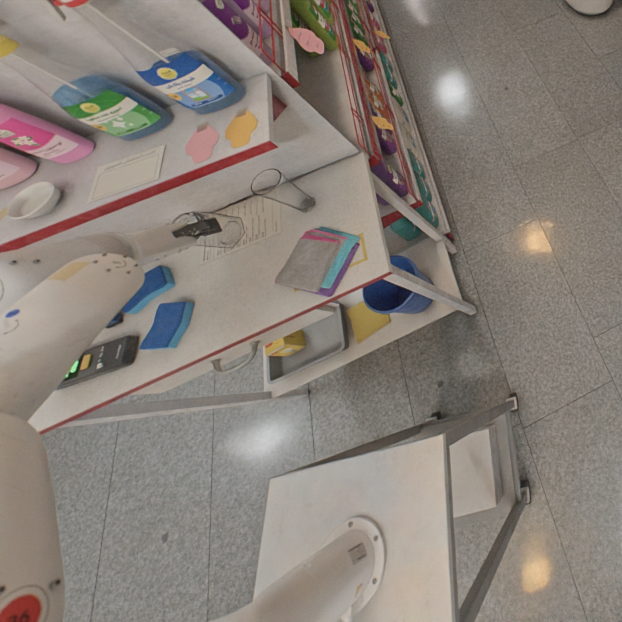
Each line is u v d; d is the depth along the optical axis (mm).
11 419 292
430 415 1481
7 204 636
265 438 1488
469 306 1560
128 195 624
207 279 896
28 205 621
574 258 1748
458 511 1083
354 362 1602
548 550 1257
